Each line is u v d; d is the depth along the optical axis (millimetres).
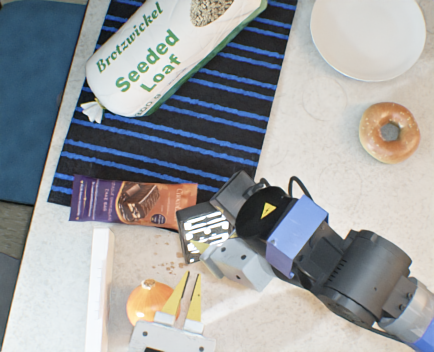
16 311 1166
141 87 1117
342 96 1244
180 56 1093
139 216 1168
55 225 1197
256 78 1247
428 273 1178
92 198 1177
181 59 1099
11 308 1168
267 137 1228
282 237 646
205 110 1234
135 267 1182
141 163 1215
